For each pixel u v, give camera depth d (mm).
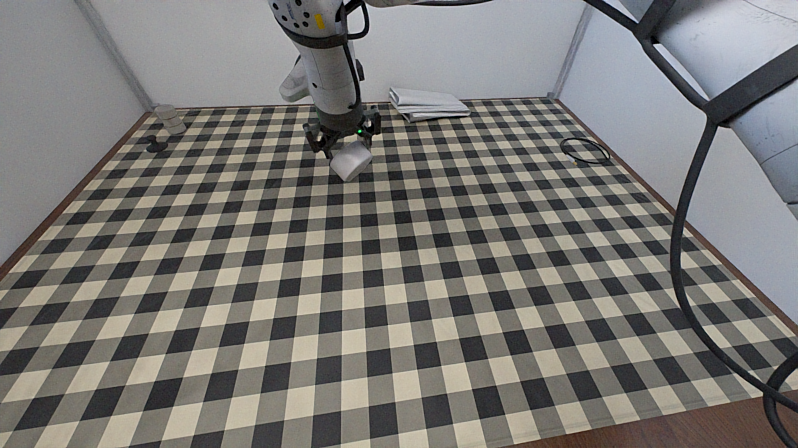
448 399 408
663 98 699
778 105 162
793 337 490
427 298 511
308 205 653
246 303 492
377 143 830
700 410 412
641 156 767
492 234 617
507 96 1060
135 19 754
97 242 563
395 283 529
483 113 976
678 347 471
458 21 866
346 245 582
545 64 997
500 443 377
